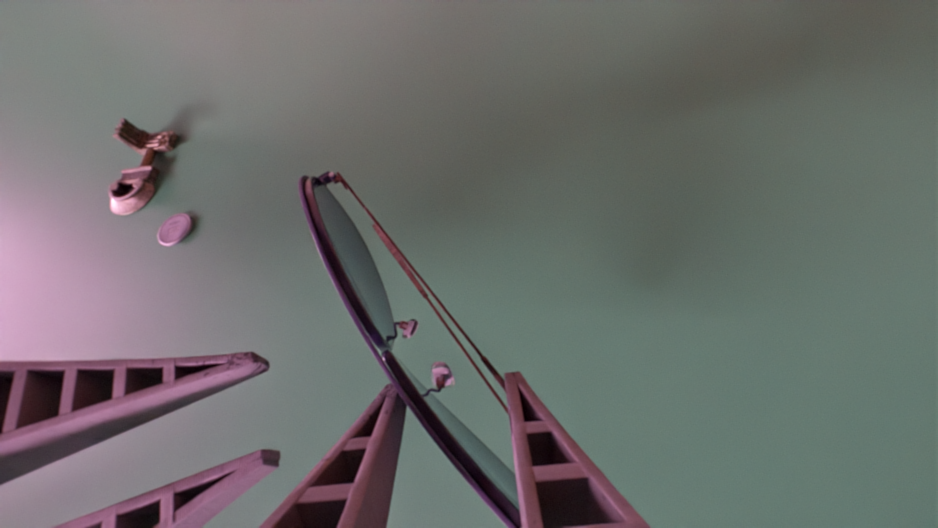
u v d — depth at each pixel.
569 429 0.171
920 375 0.156
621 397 0.173
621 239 0.203
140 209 0.279
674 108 0.231
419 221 0.231
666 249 0.197
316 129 0.280
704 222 0.199
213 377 0.112
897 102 0.207
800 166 0.202
